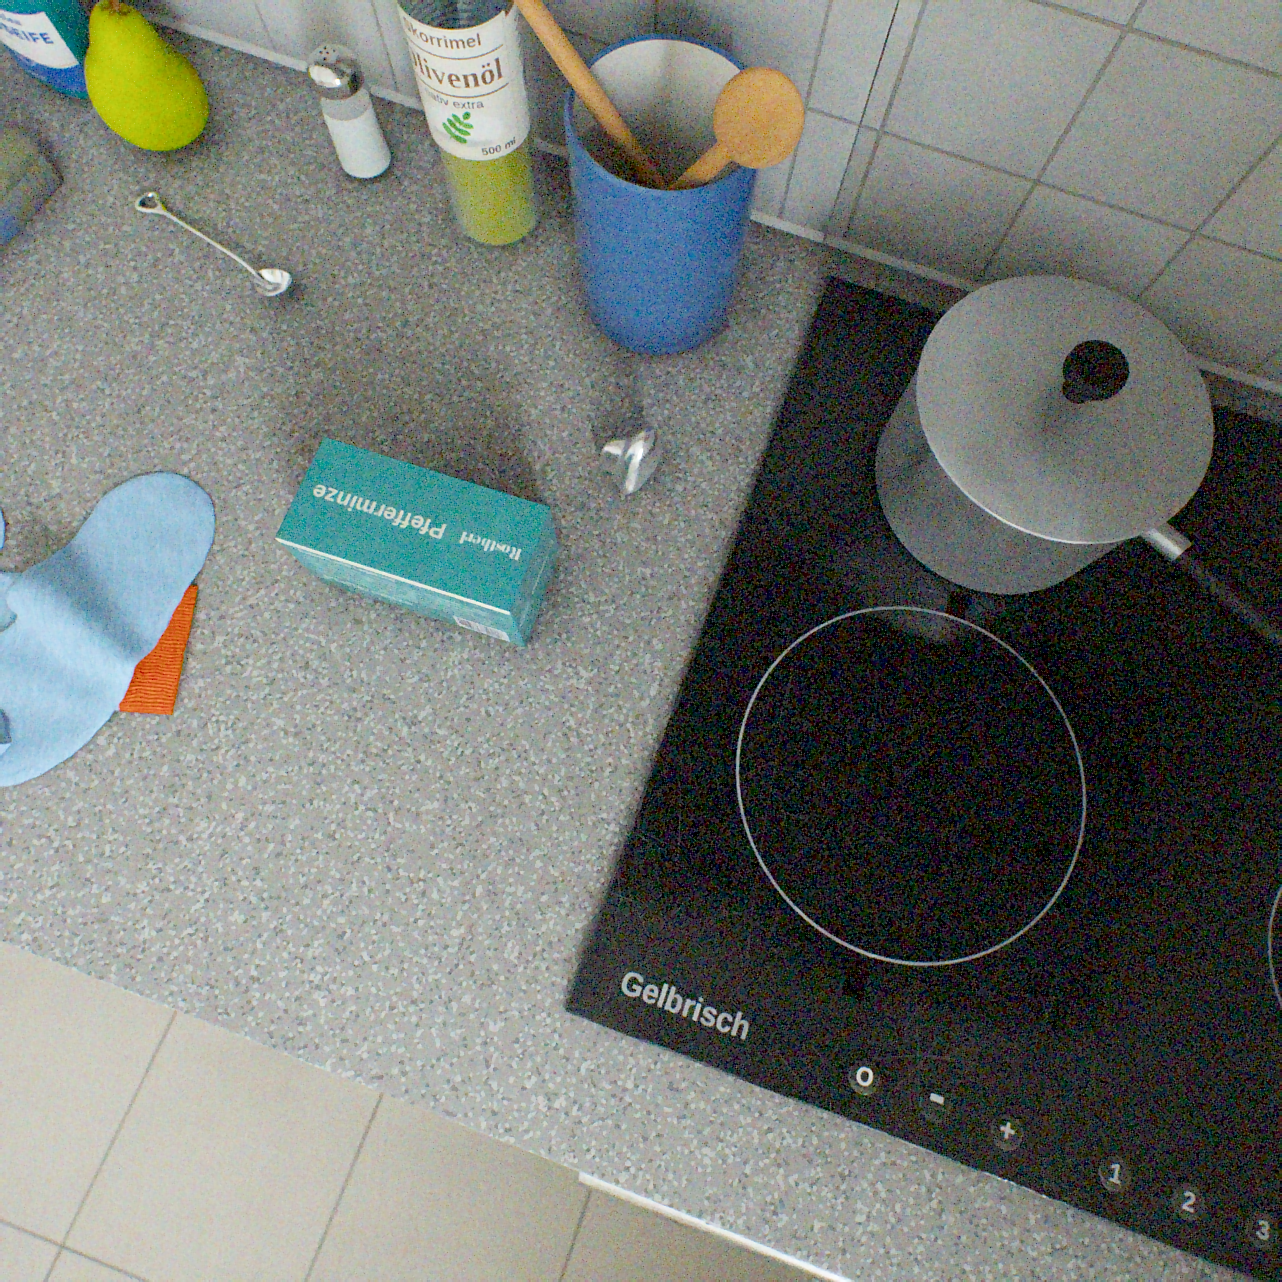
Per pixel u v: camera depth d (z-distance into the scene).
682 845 0.498
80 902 0.480
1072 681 0.537
